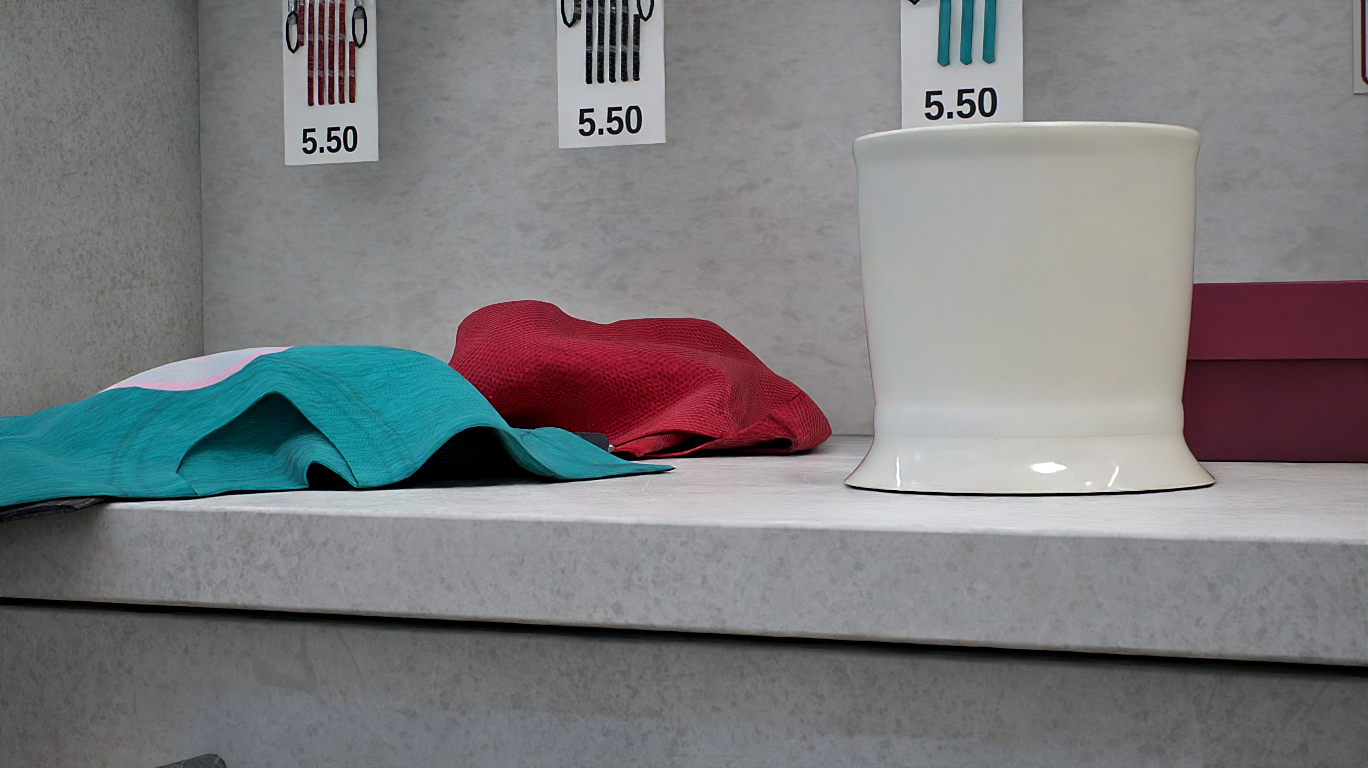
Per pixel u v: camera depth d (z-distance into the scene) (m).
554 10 1.084
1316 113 0.932
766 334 1.041
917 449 0.671
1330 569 0.518
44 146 1.080
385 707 0.645
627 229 1.070
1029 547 0.549
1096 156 0.651
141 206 1.138
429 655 0.638
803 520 0.578
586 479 0.748
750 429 0.863
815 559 0.573
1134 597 0.538
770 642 0.600
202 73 1.174
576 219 1.082
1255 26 0.941
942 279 0.661
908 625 0.563
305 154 1.089
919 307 0.667
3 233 1.057
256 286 1.163
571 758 0.619
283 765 0.661
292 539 0.642
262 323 1.162
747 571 0.581
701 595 0.587
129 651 0.684
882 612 0.566
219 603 0.654
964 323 0.658
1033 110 0.983
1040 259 0.651
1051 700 0.560
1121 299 0.656
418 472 0.754
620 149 1.071
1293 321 0.782
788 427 0.864
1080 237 0.651
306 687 0.656
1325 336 0.778
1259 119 0.942
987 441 0.659
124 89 1.128
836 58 1.022
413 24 1.118
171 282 1.158
